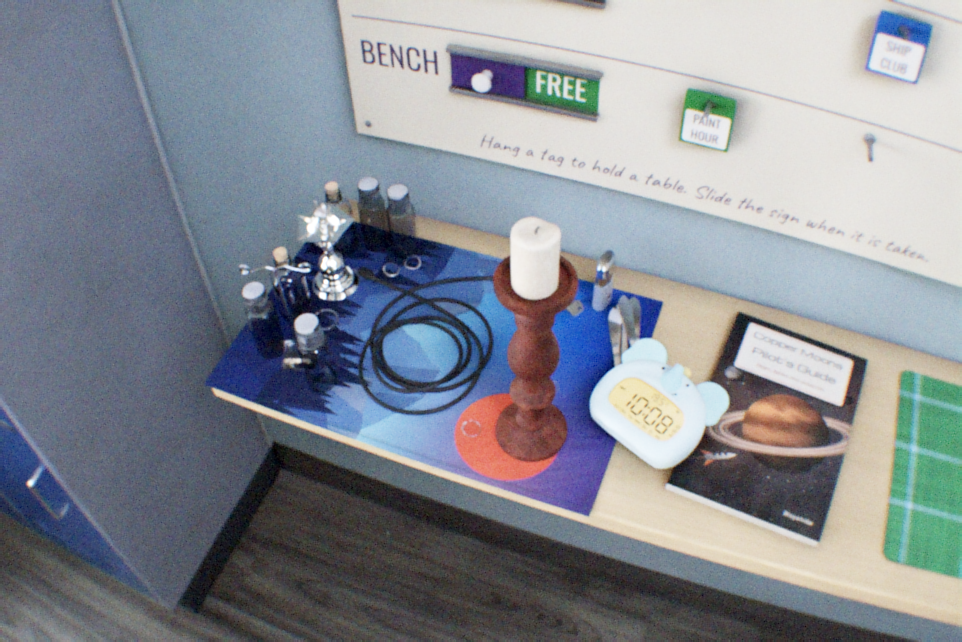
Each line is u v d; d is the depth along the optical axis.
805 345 0.925
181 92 1.107
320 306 1.002
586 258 1.042
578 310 0.981
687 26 0.740
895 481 0.810
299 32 0.952
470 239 1.071
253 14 0.955
